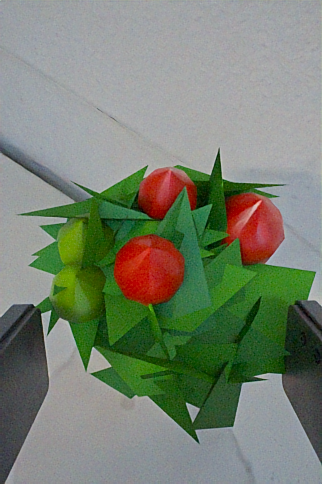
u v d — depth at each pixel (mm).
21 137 340
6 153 405
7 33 228
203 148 209
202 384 92
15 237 303
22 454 238
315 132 163
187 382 94
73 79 226
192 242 100
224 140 195
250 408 275
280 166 188
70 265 103
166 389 93
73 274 95
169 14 159
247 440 265
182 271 94
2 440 76
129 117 224
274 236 110
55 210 110
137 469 246
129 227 109
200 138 204
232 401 94
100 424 253
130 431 255
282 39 141
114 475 242
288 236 237
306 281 115
